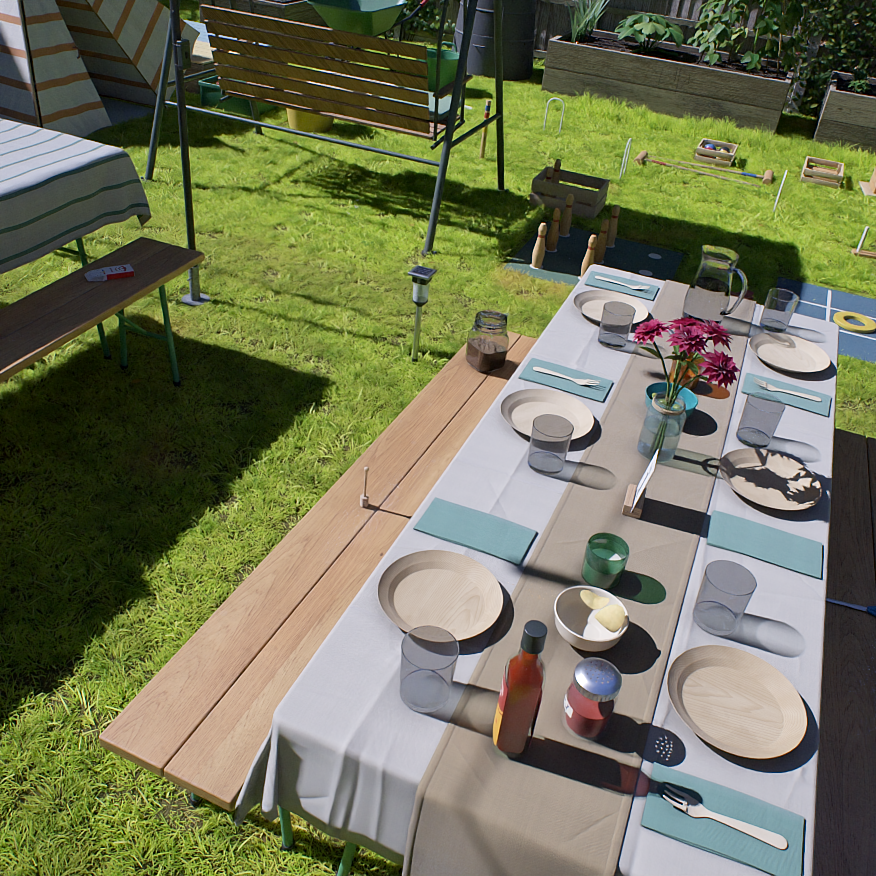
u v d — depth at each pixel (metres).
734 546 1.564
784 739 1.218
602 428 1.848
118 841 1.779
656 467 1.748
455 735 1.181
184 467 2.822
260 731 1.507
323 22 8.287
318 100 4.676
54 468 2.741
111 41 5.738
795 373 2.142
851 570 2.013
